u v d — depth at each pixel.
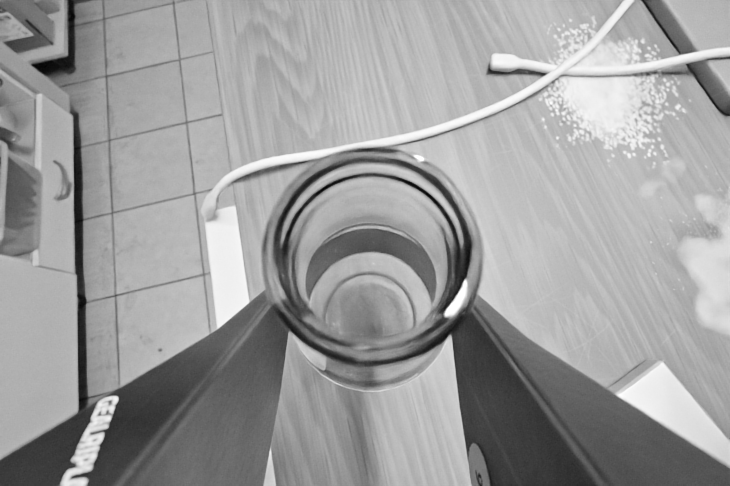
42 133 1.123
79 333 1.177
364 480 0.215
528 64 0.276
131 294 1.203
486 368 0.065
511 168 0.264
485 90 0.283
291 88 0.293
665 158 0.260
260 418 0.071
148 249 1.243
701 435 0.201
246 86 0.295
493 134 0.272
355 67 0.295
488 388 0.064
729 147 0.259
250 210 0.266
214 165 1.318
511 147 0.268
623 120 0.269
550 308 0.236
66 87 1.447
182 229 1.256
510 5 0.303
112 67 1.462
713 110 0.268
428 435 0.220
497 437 0.061
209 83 1.416
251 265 0.254
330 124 0.282
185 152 1.339
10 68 1.062
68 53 1.494
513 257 0.246
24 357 0.897
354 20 0.308
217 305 0.296
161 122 1.380
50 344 0.977
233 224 0.315
